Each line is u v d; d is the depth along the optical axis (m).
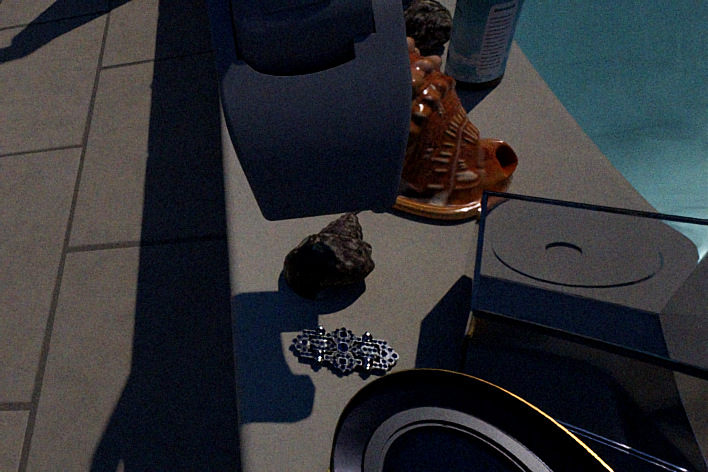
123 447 0.868
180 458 0.839
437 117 0.398
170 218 1.154
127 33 1.688
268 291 0.398
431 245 0.394
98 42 1.694
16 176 1.357
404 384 0.254
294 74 0.284
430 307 0.365
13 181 1.347
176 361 0.941
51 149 1.400
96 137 1.390
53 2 1.937
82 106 1.490
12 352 1.025
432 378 0.251
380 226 0.414
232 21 0.284
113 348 0.984
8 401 0.962
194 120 1.346
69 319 1.046
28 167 1.369
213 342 0.949
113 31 1.715
